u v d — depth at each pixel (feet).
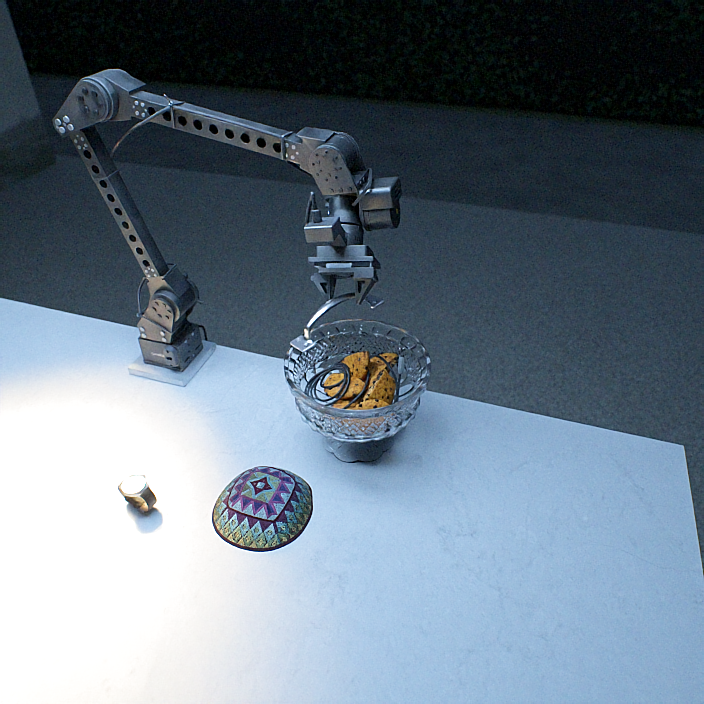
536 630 2.624
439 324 9.494
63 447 3.509
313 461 3.423
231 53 20.747
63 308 9.888
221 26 20.221
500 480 3.308
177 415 3.728
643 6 16.329
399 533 3.033
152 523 3.081
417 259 11.200
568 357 8.808
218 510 3.083
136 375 4.042
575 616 2.674
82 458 3.440
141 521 3.091
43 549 2.954
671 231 12.153
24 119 14.185
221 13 19.949
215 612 2.695
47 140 14.993
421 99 19.925
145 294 10.231
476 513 3.130
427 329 9.385
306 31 19.504
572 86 18.121
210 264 11.064
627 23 16.685
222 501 3.091
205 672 2.482
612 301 10.031
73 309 9.863
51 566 2.878
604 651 2.547
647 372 8.524
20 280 10.624
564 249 11.519
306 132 2.840
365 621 2.661
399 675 2.473
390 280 10.587
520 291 10.287
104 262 11.139
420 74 19.338
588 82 17.946
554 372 8.530
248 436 3.582
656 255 11.329
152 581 2.817
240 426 3.650
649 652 2.541
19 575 2.838
